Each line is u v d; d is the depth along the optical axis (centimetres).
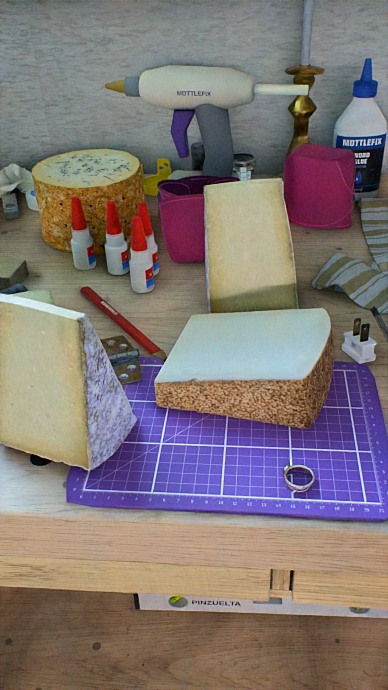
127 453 49.8
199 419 52.6
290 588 59.9
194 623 109.1
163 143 98.2
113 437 48.9
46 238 80.0
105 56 91.8
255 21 87.5
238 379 50.0
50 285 72.3
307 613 109.2
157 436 51.2
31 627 109.7
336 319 64.5
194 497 46.0
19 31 91.1
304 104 84.2
